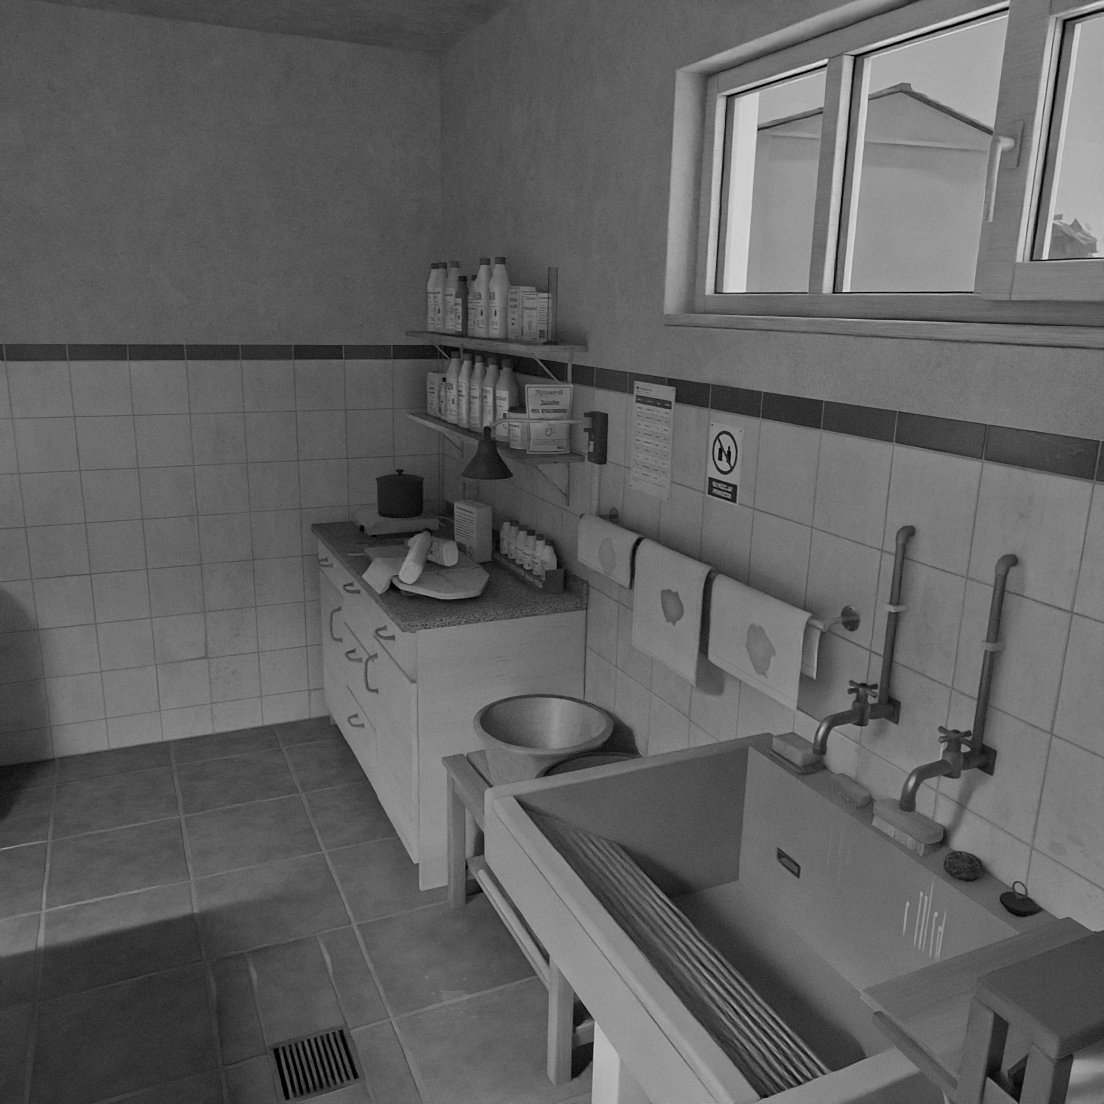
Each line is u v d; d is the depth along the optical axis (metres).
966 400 1.603
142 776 3.674
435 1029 2.427
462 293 3.437
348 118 3.689
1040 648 1.515
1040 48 1.491
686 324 2.357
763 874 2.101
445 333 3.670
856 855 1.817
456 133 3.690
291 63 3.560
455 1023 2.449
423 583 2.937
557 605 2.948
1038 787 1.540
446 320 3.589
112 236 3.452
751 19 2.025
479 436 3.288
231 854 3.172
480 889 3.012
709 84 2.321
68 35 3.253
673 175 2.361
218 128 3.511
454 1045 2.376
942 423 1.654
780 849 2.034
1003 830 1.613
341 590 3.606
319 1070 2.290
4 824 3.319
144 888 2.981
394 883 3.034
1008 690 1.577
